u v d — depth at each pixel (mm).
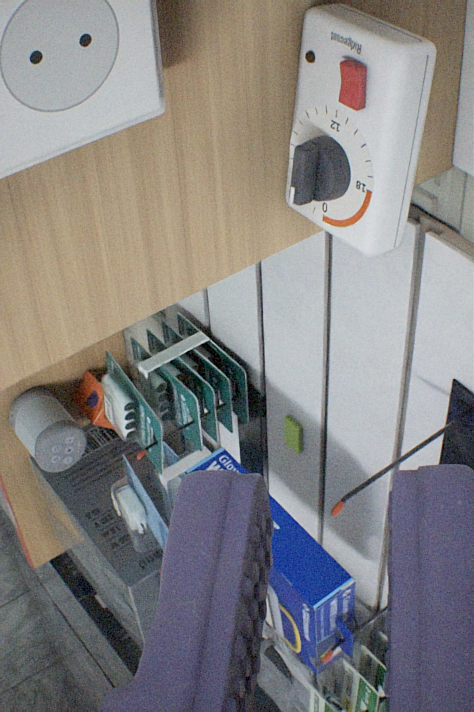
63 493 1292
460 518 110
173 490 1161
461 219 636
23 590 2031
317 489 982
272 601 823
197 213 485
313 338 847
